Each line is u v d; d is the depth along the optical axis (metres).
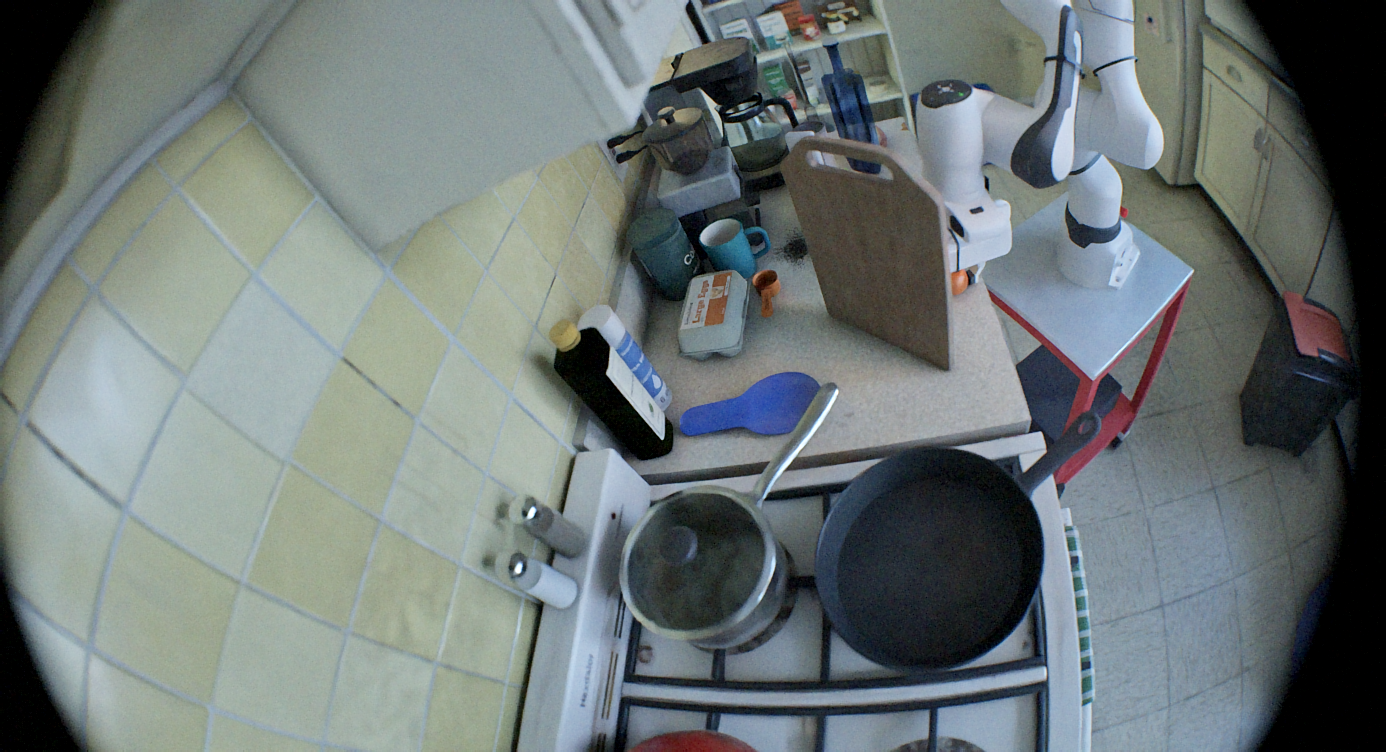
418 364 0.501
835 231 0.628
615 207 0.979
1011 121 0.483
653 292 1.033
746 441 0.738
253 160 0.326
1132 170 1.686
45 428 0.146
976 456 0.514
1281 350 0.650
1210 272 1.239
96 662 0.139
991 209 0.553
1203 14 0.771
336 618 0.353
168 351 0.254
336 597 0.359
